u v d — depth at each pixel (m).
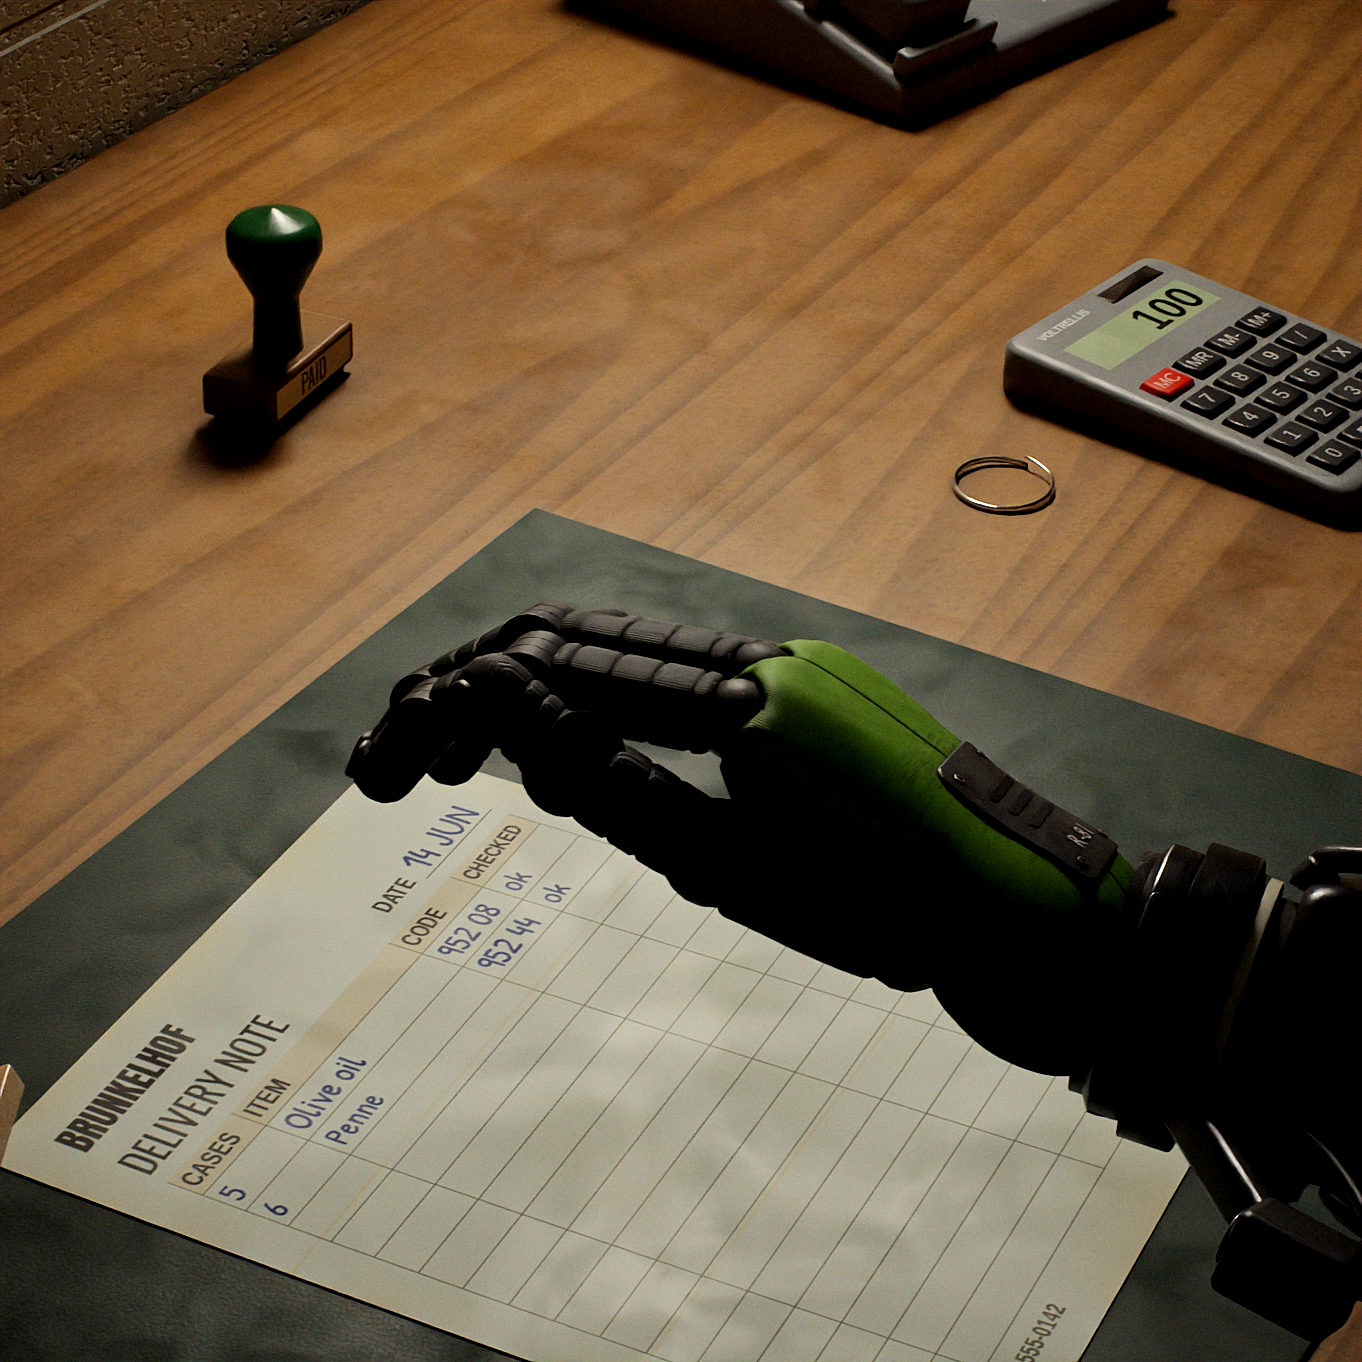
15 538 1.185
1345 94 1.517
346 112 1.478
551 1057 0.958
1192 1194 0.915
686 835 0.732
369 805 1.054
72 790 1.063
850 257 1.371
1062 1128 0.936
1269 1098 0.739
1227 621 1.154
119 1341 0.862
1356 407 1.247
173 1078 0.947
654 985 0.985
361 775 0.769
